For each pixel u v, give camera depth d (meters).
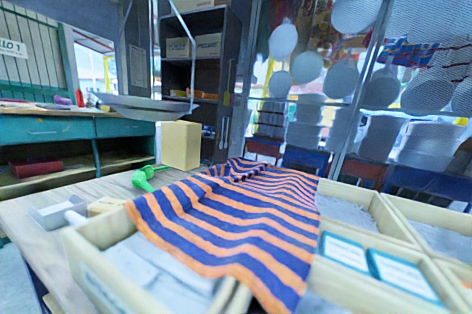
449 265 0.272
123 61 2.049
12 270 1.037
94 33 1.840
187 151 0.771
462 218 0.468
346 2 1.264
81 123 1.369
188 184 0.431
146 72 2.274
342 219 0.470
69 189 0.531
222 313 0.185
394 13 1.165
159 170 0.733
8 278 0.992
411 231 0.357
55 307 0.499
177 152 0.791
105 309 0.226
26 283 0.978
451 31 1.068
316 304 0.236
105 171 2.108
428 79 1.166
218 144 1.709
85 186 0.559
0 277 0.992
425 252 0.304
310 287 0.250
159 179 0.677
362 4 1.227
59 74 3.003
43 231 0.363
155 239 0.309
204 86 1.902
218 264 0.254
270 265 0.230
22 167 1.231
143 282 0.238
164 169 0.765
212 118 1.944
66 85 3.073
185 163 0.783
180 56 1.664
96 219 0.278
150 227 0.326
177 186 0.412
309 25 1.699
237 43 1.573
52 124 1.224
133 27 2.012
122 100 0.405
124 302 0.189
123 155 1.977
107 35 1.944
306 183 0.579
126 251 0.283
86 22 1.757
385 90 1.285
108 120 1.535
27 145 1.490
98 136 1.496
